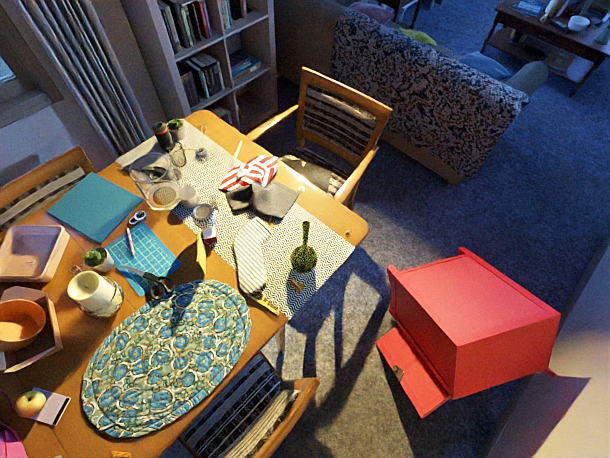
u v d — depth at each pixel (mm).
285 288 1229
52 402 1024
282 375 1773
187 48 1936
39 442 974
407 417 1682
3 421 999
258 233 1327
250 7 2184
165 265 1265
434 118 2068
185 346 1115
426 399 1477
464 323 1346
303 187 1465
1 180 1929
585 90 3050
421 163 2390
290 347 1847
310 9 2239
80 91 1892
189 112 2171
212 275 1251
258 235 1322
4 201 1324
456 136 2033
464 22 3613
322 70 2502
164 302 1190
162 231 1344
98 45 1726
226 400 1292
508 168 2547
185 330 1140
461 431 1654
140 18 1750
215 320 1159
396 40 1992
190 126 1650
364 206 2340
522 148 2659
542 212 2343
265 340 1135
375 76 2173
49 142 1990
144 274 1227
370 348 1852
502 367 1365
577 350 1541
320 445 1614
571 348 1599
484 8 3773
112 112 2016
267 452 884
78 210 1377
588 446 1075
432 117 2071
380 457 1593
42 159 2020
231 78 2253
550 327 1327
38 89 1819
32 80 1769
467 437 1641
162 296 1185
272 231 1333
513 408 1638
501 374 1383
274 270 1265
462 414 1692
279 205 1411
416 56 1936
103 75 1834
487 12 3729
